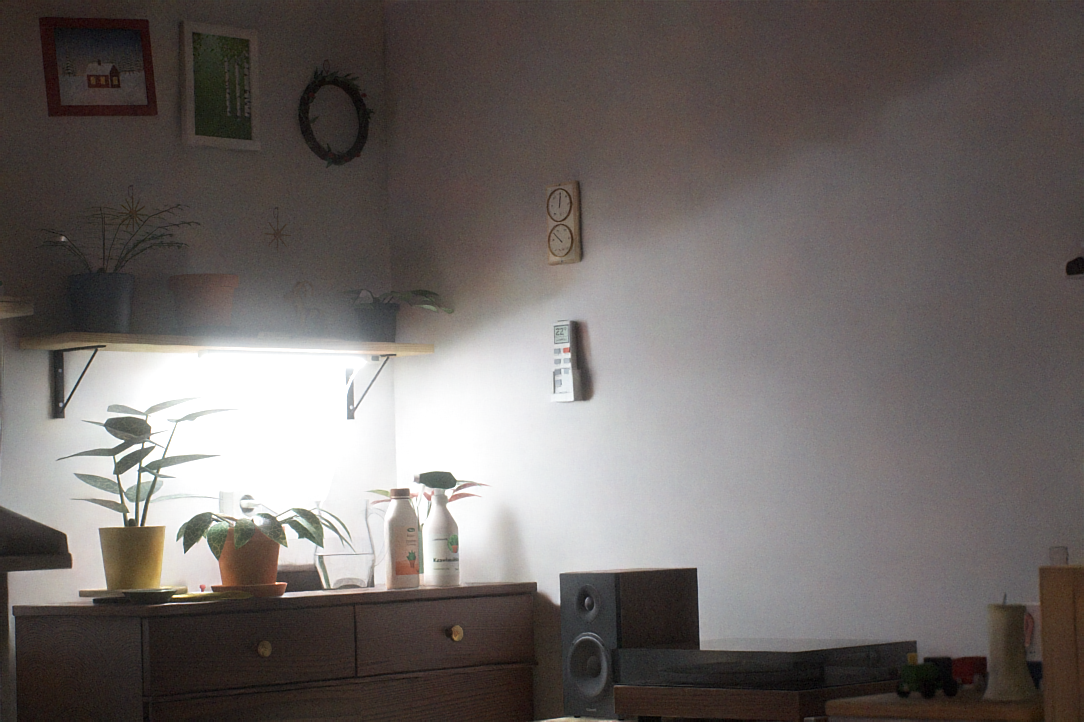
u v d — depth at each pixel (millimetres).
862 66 4638
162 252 5066
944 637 4489
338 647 4777
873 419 4606
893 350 4578
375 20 5524
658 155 4978
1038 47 4378
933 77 4529
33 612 4692
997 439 4420
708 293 4882
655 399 4971
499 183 5282
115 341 4758
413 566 5004
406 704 4901
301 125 5317
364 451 5419
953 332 4489
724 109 4864
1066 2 4341
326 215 5385
